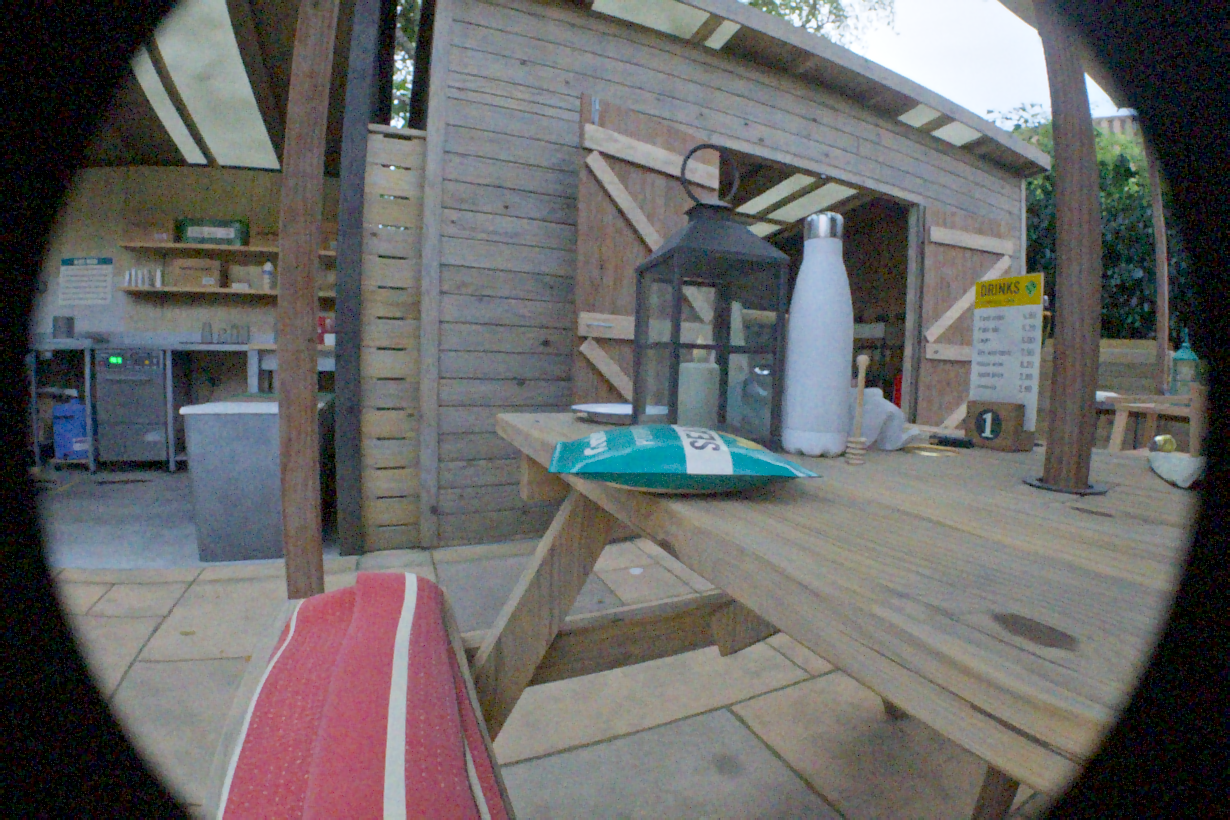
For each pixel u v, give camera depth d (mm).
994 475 465
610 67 2385
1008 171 3804
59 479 2789
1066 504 364
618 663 864
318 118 938
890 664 187
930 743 1068
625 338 2320
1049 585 211
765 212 4994
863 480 439
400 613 659
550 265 2347
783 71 2892
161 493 2777
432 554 2196
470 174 2171
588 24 2321
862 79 2948
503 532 2357
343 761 398
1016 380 627
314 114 934
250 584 1752
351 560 2059
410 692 505
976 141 3569
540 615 760
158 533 2142
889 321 5104
